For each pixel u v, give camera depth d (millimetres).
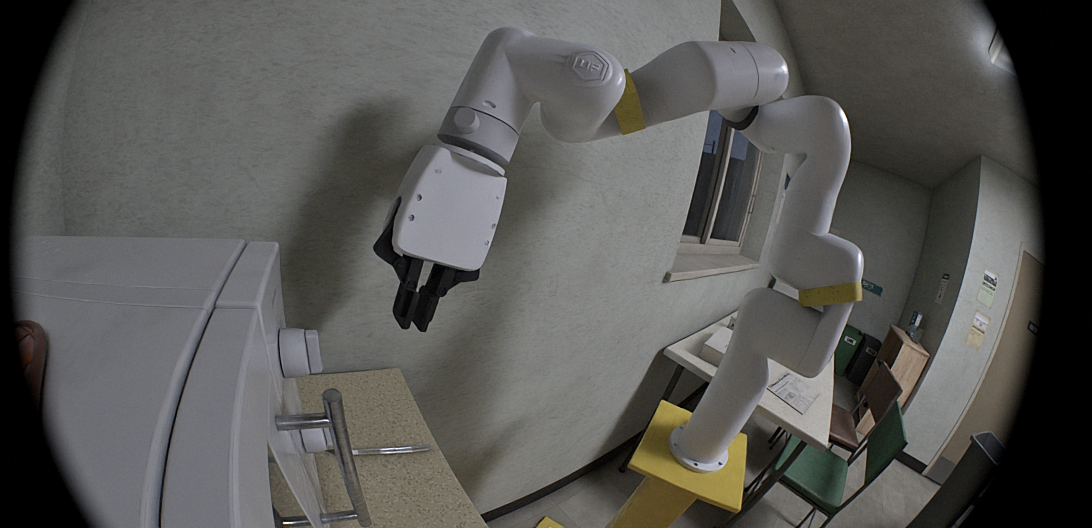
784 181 1769
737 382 375
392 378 462
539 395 784
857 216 2523
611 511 1046
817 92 1695
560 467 1062
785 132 329
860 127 1712
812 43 1169
